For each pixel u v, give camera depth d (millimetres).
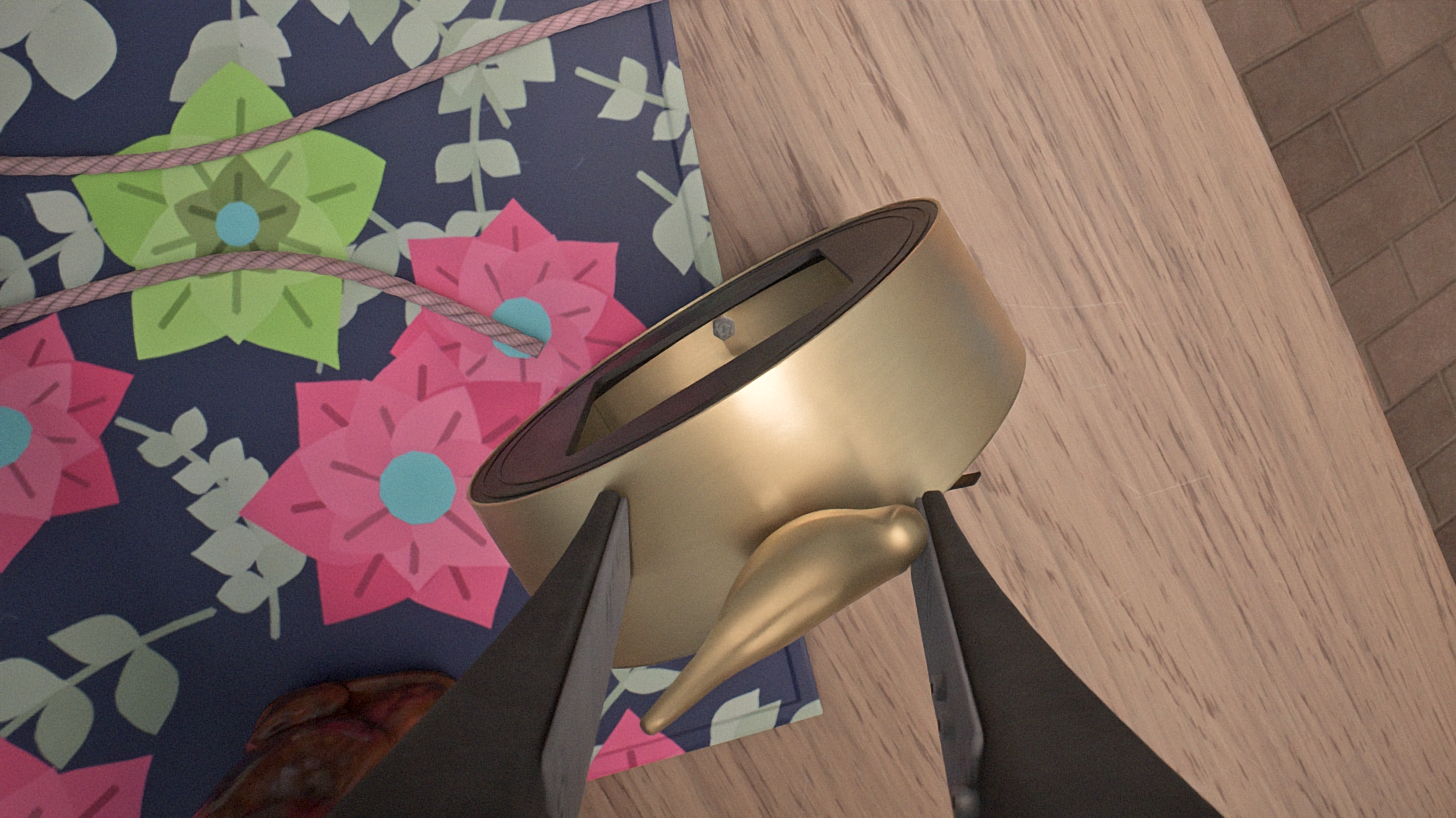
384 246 246
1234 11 1307
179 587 224
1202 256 299
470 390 247
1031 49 295
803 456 148
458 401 246
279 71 245
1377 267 1314
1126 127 299
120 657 220
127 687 219
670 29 270
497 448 197
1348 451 304
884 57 285
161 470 226
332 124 246
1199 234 300
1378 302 1309
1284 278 305
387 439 240
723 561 143
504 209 254
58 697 216
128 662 220
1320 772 289
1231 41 1300
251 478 231
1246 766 284
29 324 223
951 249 188
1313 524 298
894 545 131
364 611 233
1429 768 298
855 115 281
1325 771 290
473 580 241
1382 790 293
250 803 194
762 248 271
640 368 239
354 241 244
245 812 192
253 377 234
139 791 218
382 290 241
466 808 82
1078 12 299
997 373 178
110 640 219
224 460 230
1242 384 298
